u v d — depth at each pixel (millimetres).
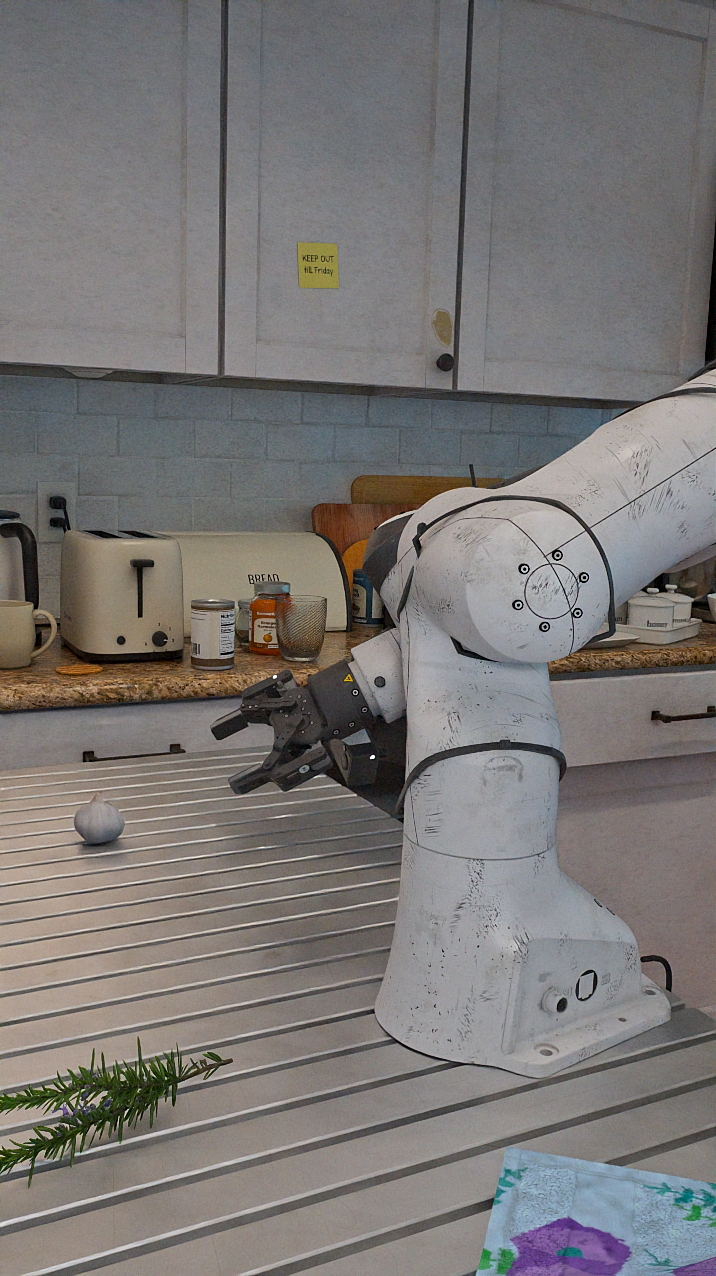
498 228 2092
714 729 2041
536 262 2138
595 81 2131
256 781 1133
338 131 1931
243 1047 771
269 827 1229
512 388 2152
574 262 2174
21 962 889
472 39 2004
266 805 1309
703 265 2299
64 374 2106
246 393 2255
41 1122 683
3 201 1722
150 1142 669
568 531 658
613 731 1941
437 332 2064
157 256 1834
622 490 712
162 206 1825
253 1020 808
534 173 2106
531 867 763
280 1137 670
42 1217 598
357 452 2379
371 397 2372
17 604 1694
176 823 1233
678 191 2252
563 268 2166
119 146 1782
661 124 2209
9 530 1757
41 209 1747
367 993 854
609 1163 661
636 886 2090
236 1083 727
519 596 650
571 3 2076
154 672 1653
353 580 2175
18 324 1755
